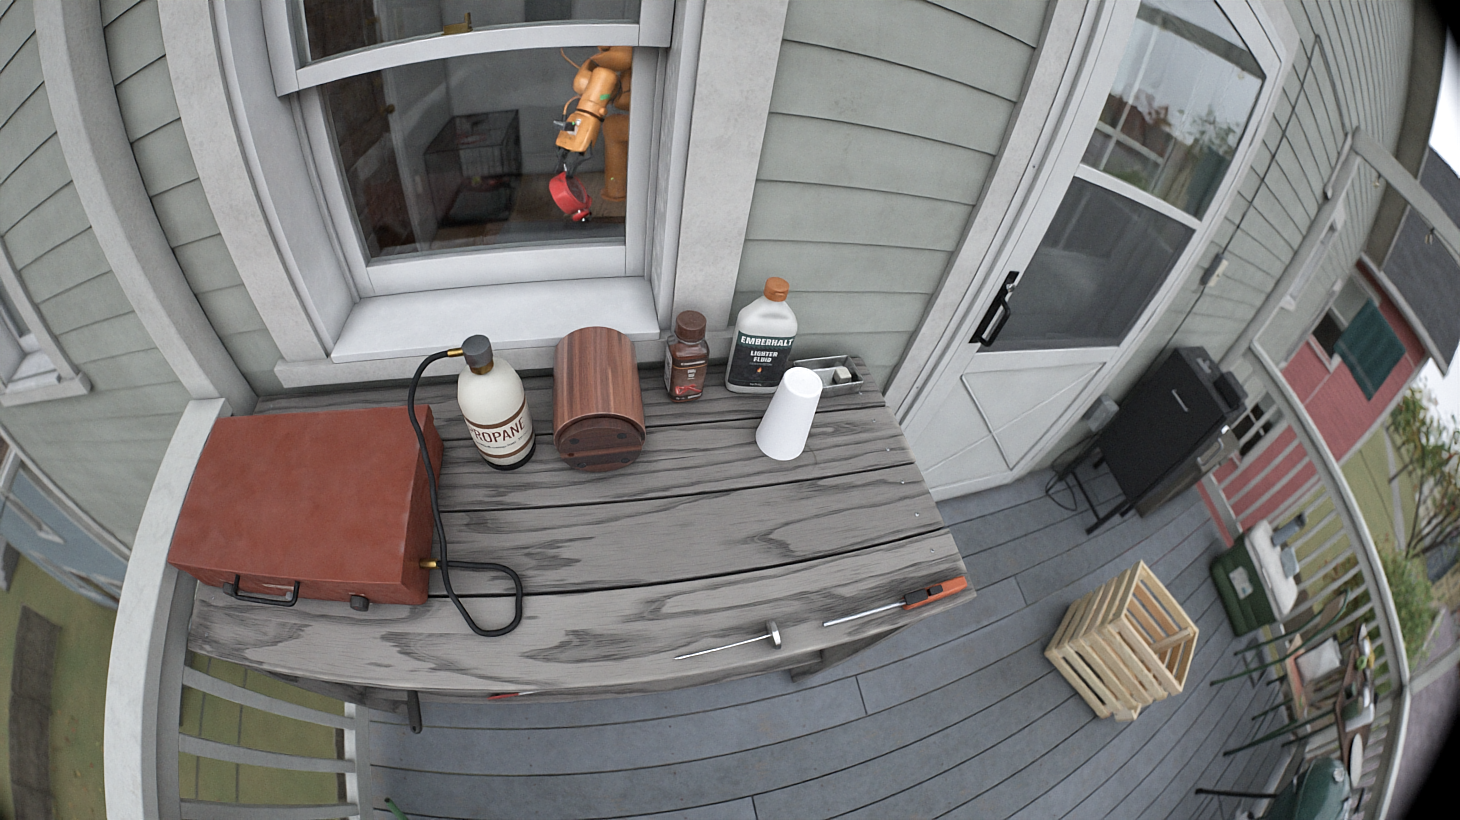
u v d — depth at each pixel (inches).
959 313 36.72
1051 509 69.69
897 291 34.50
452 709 42.34
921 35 19.93
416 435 24.16
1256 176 28.18
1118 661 40.07
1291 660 26.98
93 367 19.91
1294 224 36.02
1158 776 33.64
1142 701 36.38
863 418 34.44
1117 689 40.16
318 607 19.92
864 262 31.98
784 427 29.15
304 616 19.29
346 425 23.77
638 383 29.37
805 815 38.51
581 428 25.23
